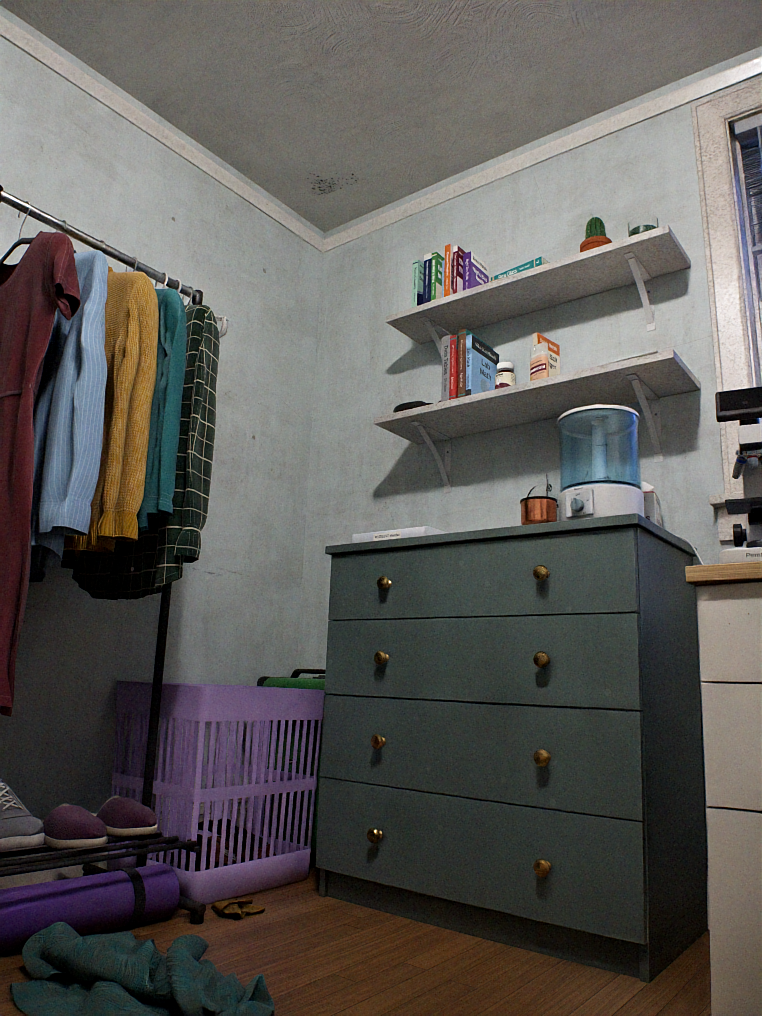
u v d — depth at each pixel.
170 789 1.761
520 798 1.523
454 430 2.301
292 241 2.821
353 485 2.600
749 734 1.152
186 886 1.671
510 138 2.410
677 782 1.547
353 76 2.181
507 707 1.584
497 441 2.269
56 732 1.877
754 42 1.978
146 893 1.516
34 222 1.980
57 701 1.889
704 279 1.964
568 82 2.164
